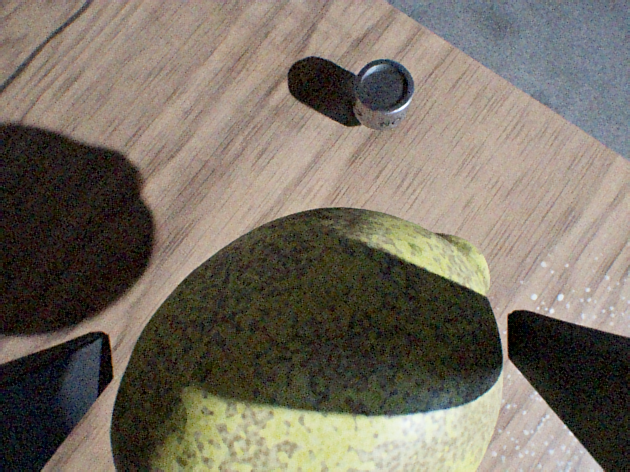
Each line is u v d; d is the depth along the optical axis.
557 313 0.244
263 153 0.259
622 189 0.256
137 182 0.256
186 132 0.261
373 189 0.256
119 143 0.260
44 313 0.244
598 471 0.231
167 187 0.256
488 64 1.230
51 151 0.259
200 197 0.255
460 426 0.094
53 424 0.088
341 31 0.273
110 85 0.266
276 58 0.269
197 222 0.252
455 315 0.098
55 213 0.253
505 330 0.243
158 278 0.247
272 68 0.268
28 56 0.269
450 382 0.092
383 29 0.273
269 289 0.095
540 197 0.255
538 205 0.255
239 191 0.256
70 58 0.269
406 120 0.263
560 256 0.250
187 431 0.088
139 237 0.251
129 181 0.256
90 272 0.248
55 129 0.262
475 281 0.111
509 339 0.113
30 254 0.249
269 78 0.267
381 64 0.235
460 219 0.253
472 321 0.101
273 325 0.091
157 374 0.097
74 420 0.095
